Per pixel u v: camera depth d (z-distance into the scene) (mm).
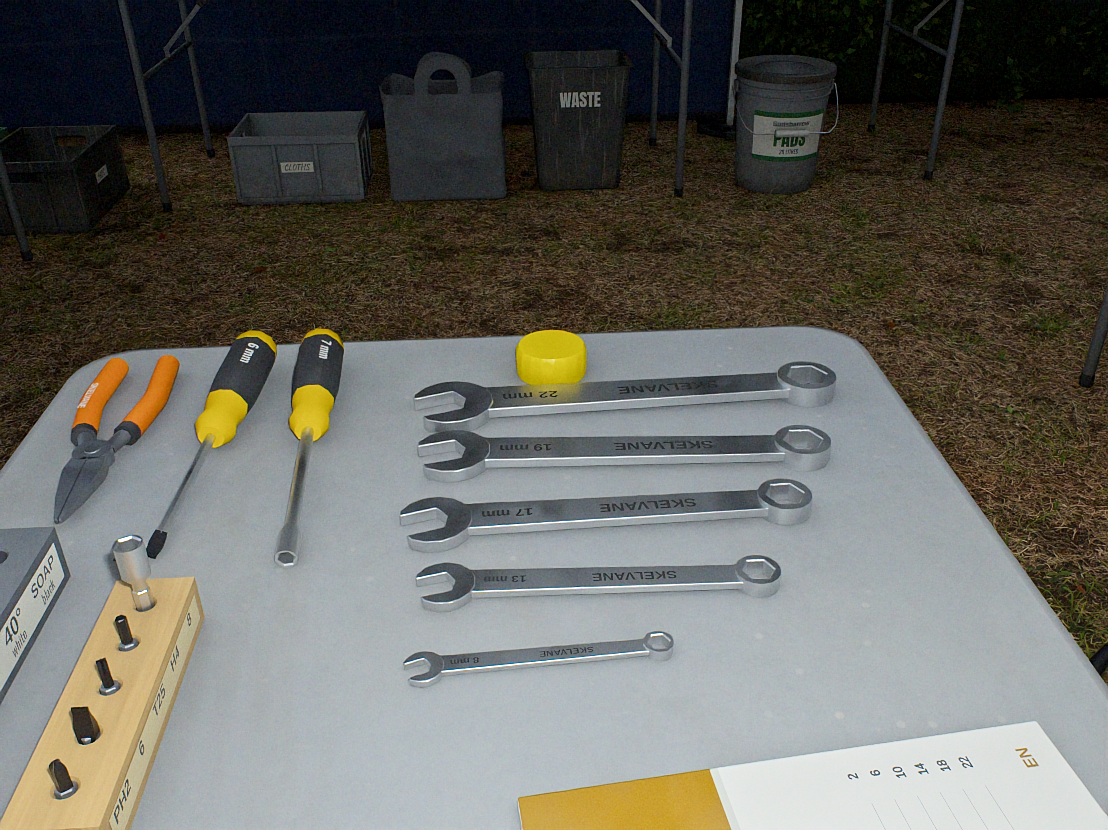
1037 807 370
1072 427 2050
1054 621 461
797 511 519
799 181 3292
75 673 404
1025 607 468
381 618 465
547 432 603
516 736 405
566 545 510
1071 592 1602
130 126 3800
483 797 380
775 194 3319
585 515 520
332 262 2836
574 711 416
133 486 558
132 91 3743
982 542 510
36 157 3289
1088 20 4111
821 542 511
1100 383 2209
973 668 435
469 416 603
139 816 374
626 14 3730
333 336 656
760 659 441
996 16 4094
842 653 443
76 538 518
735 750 398
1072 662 438
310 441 573
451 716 414
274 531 522
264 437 601
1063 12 4104
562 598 476
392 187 3237
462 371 670
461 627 459
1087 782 384
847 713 414
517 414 616
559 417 618
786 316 2516
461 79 3131
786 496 541
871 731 406
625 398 620
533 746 400
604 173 3327
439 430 601
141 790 381
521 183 3430
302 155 3175
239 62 3714
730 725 409
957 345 2368
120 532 522
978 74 4208
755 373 665
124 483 560
